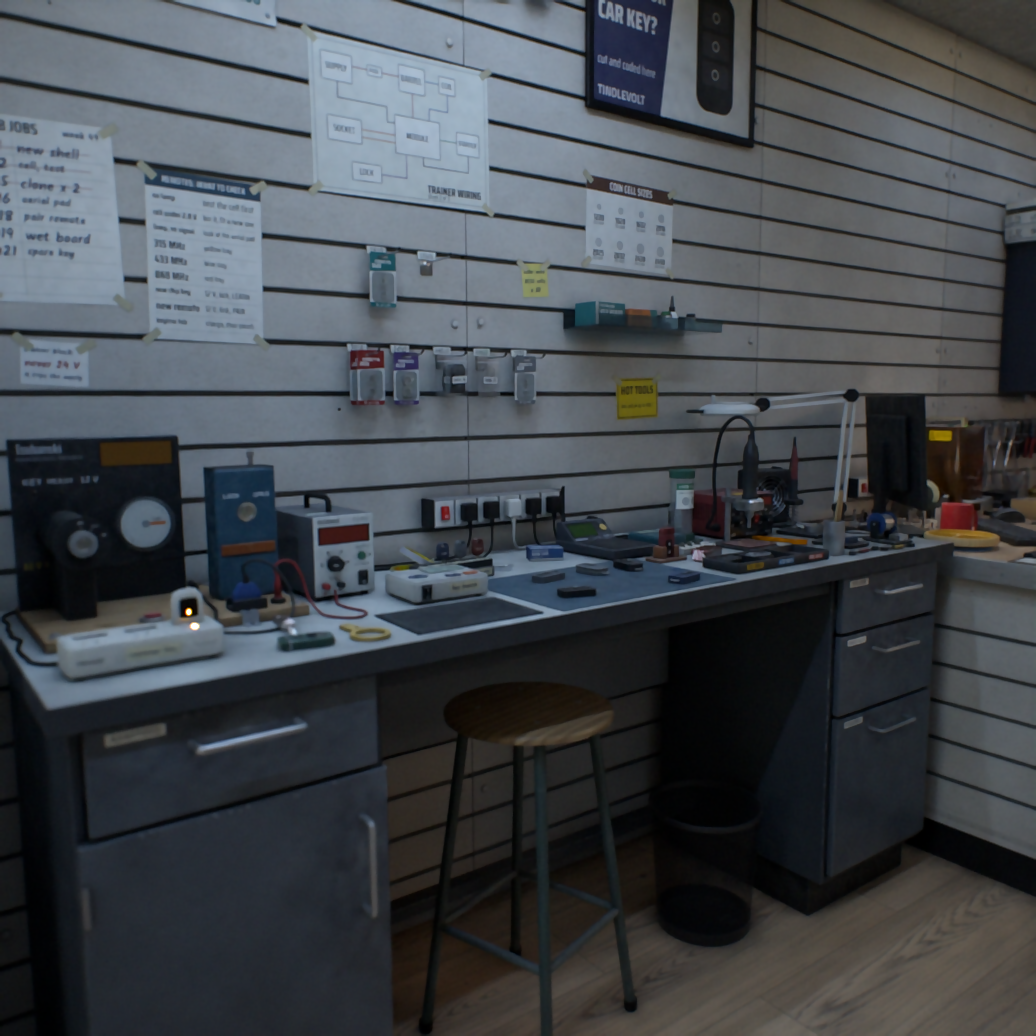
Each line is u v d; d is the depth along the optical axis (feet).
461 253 6.542
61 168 4.968
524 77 6.718
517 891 6.311
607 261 7.369
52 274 4.992
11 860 5.158
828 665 6.597
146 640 3.853
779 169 8.525
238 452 5.710
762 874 7.303
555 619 4.836
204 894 3.880
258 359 5.729
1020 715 7.195
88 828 3.604
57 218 4.980
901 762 7.217
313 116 5.786
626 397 7.639
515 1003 5.984
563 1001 6.001
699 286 8.037
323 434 6.041
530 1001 6.003
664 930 6.790
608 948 6.581
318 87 5.787
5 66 4.769
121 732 3.608
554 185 6.979
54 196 4.961
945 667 7.668
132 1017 3.746
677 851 7.231
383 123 6.078
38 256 4.943
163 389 5.403
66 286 5.038
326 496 5.365
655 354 7.800
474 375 6.711
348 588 5.293
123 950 3.698
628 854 7.946
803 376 9.045
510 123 6.686
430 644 4.377
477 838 7.150
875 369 9.777
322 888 4.218
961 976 6.242
